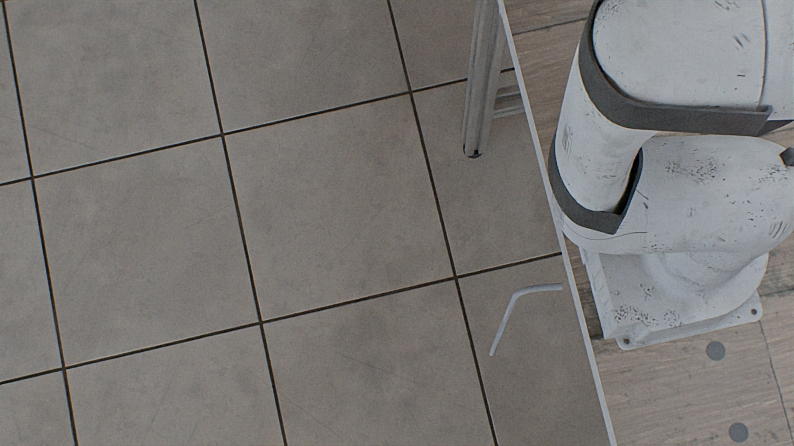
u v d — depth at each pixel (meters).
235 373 1.887
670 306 1.028
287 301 1.911
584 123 0.716
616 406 1.084
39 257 1.934
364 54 2.000
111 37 2.015
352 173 1.955
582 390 1.871
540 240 1.925
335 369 1.885
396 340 1.894
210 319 1.906
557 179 0.810
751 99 0.665
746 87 0.659
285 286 1.916
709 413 1.082
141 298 1.916
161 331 1.904
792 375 1.088
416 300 1.907
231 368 1.889
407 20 2.011
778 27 0.651
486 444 1.856
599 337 1.098
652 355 1.094
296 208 1.944
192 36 2.012
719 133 0.689
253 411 1.873
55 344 1.902
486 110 1.735
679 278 0.997
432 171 1.953
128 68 2.002
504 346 1.888
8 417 1.878
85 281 1.924
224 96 1.988
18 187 1.960
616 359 1.094
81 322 1.909
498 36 1.472
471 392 1.873
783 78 0.657
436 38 2.003
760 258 1.035
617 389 1.088
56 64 2.006
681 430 1.079
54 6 2.029
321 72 1.994
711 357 1.093
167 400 1.880
